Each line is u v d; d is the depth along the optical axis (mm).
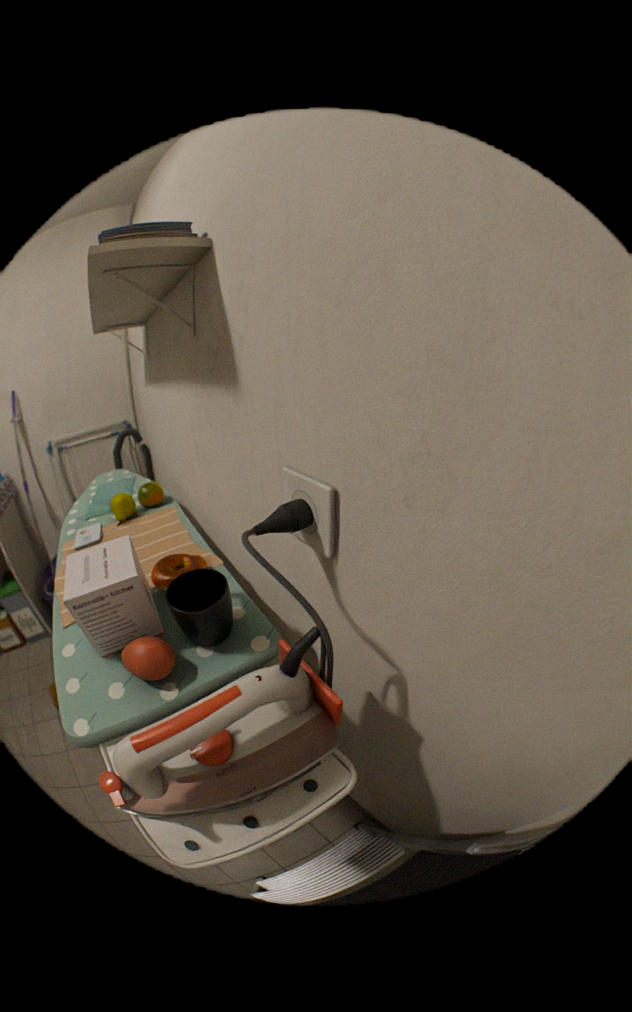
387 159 109
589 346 92
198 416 552
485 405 150
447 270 133
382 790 458
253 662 360
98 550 361
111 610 316
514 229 89
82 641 344
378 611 287
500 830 197
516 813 176
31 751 480
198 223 343
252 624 416
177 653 358
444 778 277
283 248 226
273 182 193
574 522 126
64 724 212
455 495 185
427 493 202
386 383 199
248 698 196
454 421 169
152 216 583
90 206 624
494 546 171
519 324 117
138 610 344
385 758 388
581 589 128
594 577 121
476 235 108
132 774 132
